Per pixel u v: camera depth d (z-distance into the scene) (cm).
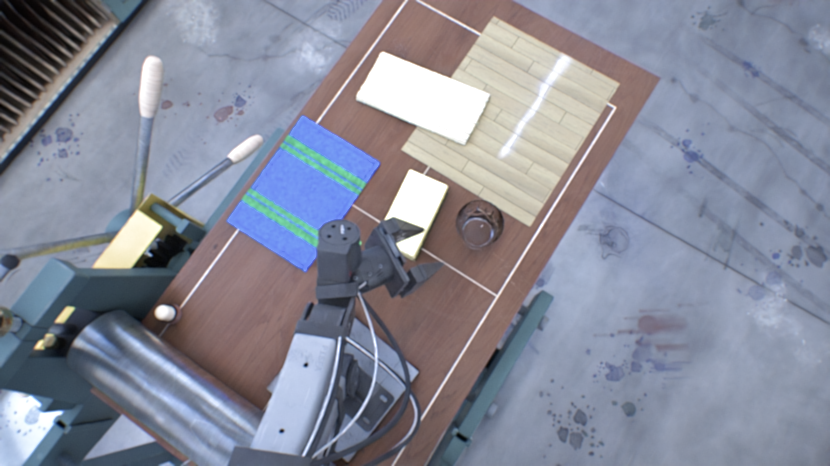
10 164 209.2
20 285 198.0
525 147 109.7
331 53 213.6
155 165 206.3
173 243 115.3
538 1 214.4
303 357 72.6
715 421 176.2
